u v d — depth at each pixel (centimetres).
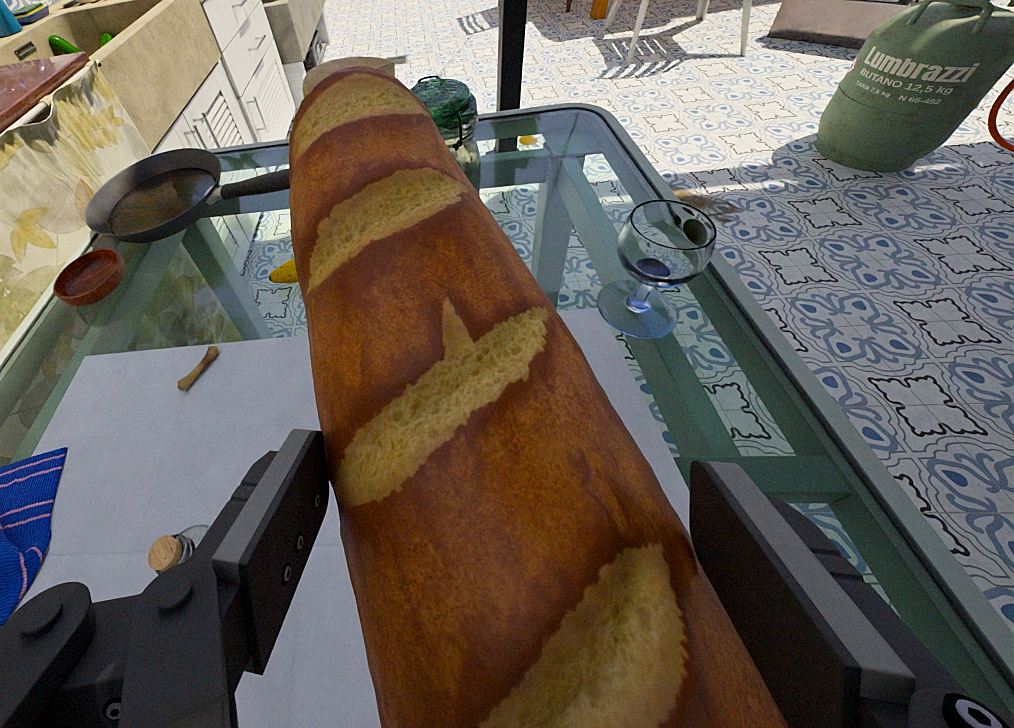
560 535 7.8
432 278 10.7
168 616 6.3
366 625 8.8
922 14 122.9
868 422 93.5
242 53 173.1
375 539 8.7
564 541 7.8
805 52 204.1
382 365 9.9
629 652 7.2
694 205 146.6
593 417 9.6
